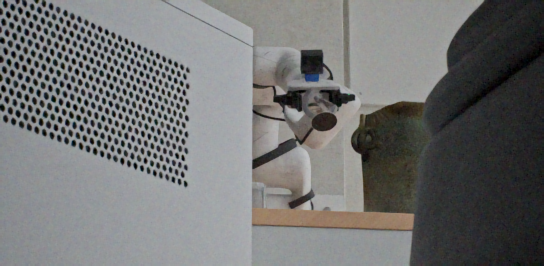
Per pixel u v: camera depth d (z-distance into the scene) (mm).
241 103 1873
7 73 1506
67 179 1560
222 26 1864
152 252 1665
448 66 1336
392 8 4155
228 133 1836
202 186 1770
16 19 1889
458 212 1133
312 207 3295
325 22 4045
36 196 1513
